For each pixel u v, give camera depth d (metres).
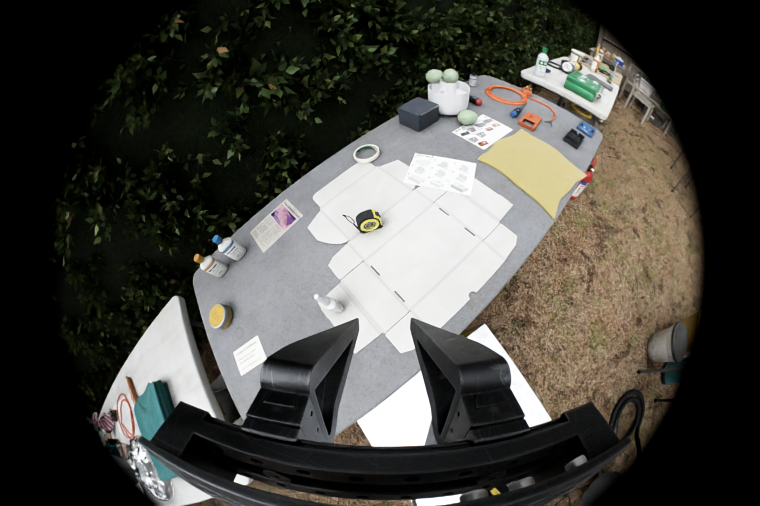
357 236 0.582
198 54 0.373
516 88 0.790
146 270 0.684
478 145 0.649
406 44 0.787
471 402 0.057
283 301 0.548
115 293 0.620
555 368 0.893
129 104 0.311
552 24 1.014
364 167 0.690
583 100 0.704
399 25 0.582
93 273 0.482
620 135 1.426
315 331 0.499
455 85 0.637
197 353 0.560
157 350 0.567
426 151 0.675
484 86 0.823
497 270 0.474
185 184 0.658
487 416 0.051
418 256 0.525
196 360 0.535
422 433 0.475
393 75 0.903
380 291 0.507
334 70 0.725
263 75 0.518
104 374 0.682
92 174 0.304
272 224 0.670
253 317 0.546
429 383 0.095
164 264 0.781
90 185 0.315
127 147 0.396
